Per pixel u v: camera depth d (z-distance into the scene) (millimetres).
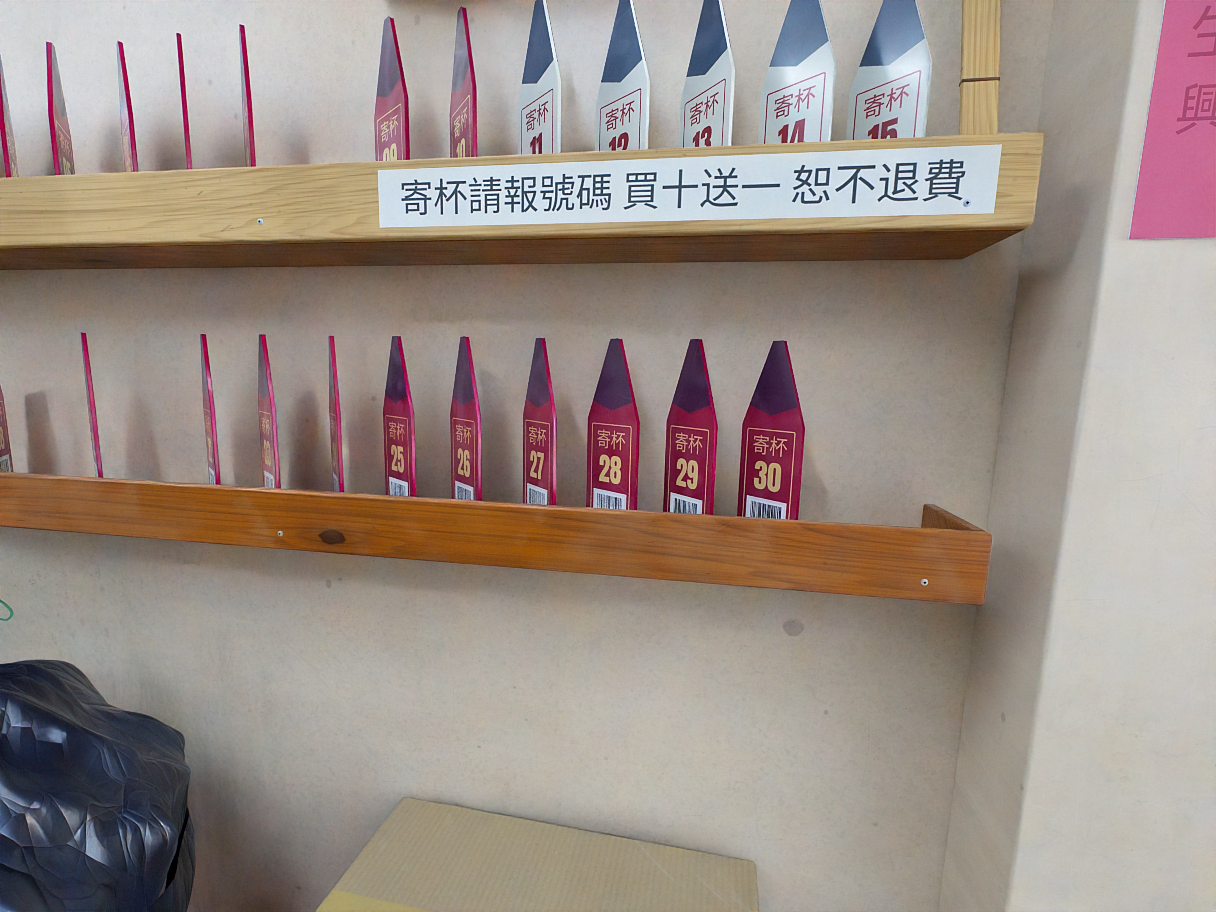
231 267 678
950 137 432
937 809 629
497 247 542
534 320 627
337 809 769
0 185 579
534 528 534
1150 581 452
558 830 680
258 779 784
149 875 567
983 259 545
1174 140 407
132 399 731
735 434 608
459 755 724
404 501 553
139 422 734
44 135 697
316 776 767
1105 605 460
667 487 588
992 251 542
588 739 690
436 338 649
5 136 619
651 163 470
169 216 552
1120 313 429
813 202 454
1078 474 450
